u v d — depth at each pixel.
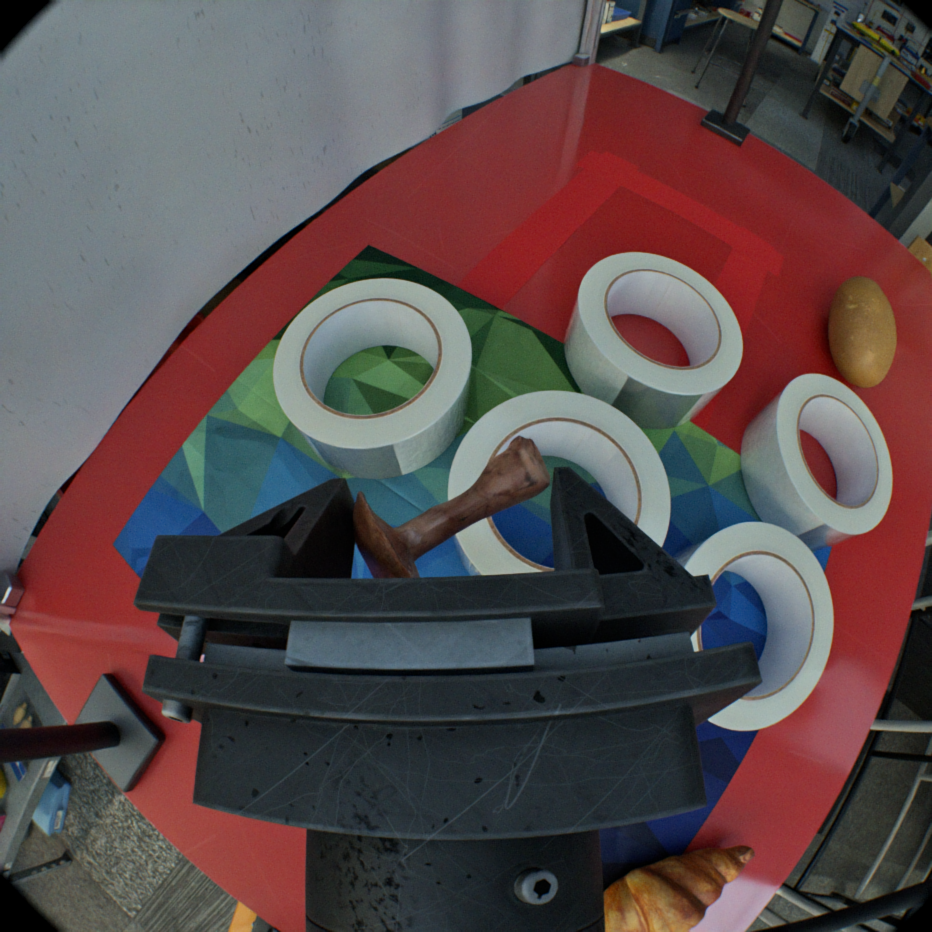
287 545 0.086
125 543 0.265
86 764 0.855
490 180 0.392
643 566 0.106
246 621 0.083
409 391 0.309
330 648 0.072
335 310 0.273
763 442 0.270
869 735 0.947
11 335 0.179
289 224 0.359
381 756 0.061
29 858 0.643
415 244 0.358
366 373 0.313
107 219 0.209
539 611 0.073
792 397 0.265
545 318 0.334
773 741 0.232
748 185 0.423
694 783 0.055
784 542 0.230
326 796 0.057
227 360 0.316
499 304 0.337
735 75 2.411
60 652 0.233
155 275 0.273
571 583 0.076
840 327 0.304
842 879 0.752
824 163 2.005
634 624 0.100
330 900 0.050
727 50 2.696
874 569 0.273
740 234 0.386
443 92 0.397
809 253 0.389
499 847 0.054
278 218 0.344
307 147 0.311
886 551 0.278
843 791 0.887
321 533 0.107
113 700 0.217
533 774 0.059
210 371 0.313
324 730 0.064
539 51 0.462
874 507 0.239
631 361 0.266
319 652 0.072
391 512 0.281
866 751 0.928
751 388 0.322
